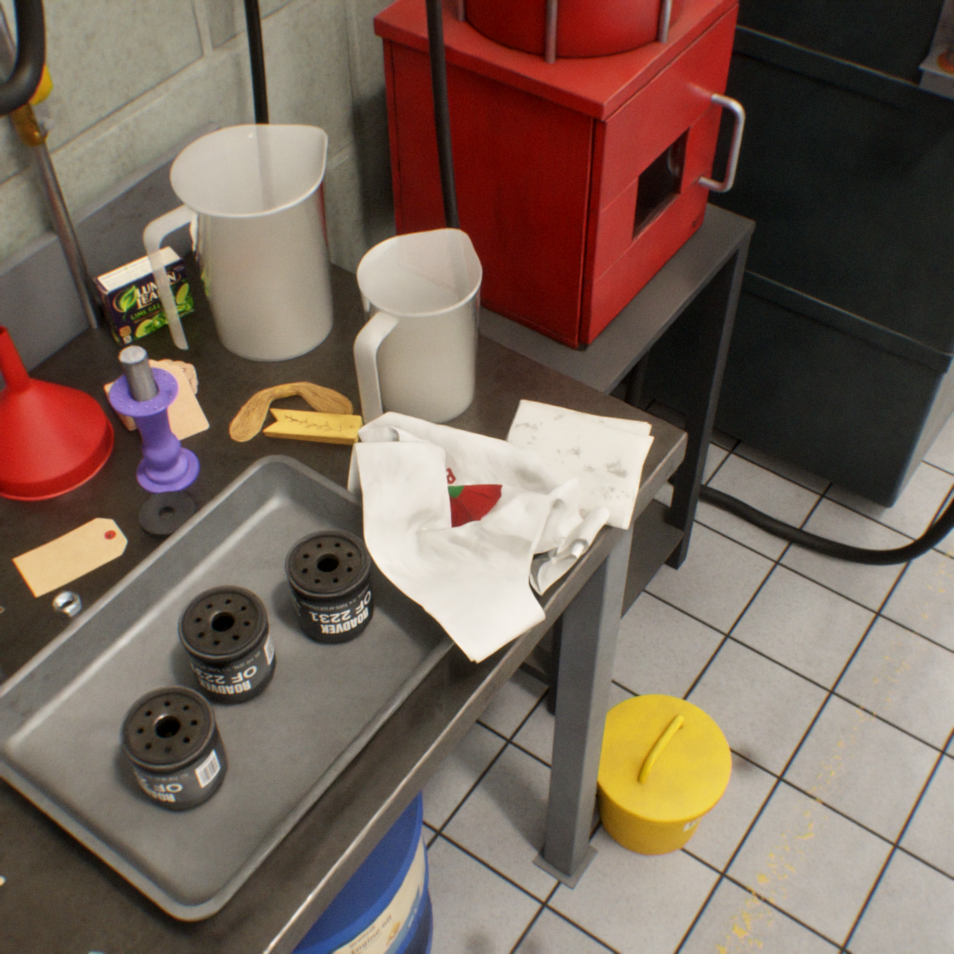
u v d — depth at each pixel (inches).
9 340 41.78
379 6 58.65
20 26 32.52
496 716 80.96
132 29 46.75
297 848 35.86
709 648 84.38
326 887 35.39
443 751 38.82
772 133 74.54
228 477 45.14
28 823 36.36
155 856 35.64
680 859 74.58
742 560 89.27
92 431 44.94
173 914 33.00
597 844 75.20
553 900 72.94
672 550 84.21
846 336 81.13
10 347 41.92
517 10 50.07
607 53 51.02
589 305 57.38
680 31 52.56
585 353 59.75
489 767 78.62
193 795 35.73
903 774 78.23
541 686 82.43
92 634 39.45
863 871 74.09
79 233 47.64
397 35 53.15
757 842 75.29
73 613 41.07
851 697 81.89
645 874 73.97
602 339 60.39
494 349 49.56
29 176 45.83
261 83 50.92
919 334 77.60
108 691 39.21
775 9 69.25
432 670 39.78
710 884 73.56
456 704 38.97
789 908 72.62
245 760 37.63
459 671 39.76
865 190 73.27
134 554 42.84
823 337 82.32
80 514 44.00
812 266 79.12
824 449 88.89
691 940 71.40
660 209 60.77
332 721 38.51
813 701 81.69
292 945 35.16
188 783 35.15
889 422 83.67
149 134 49.89
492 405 47.52
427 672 37.99
